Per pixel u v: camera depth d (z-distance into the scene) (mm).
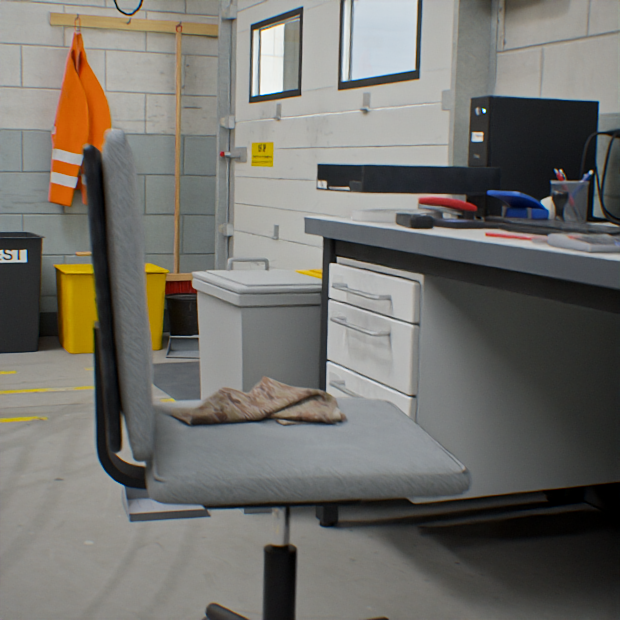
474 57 3151
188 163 5414
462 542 2473
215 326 2759
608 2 2657
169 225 5416
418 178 2303
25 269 4738
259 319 2572
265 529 2531
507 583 2231
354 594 2156
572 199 2342
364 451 1491
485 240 1780
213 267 5530
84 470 2980
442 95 3256
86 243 5272
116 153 1323
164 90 5324
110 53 5204
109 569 2257
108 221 1352
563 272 1569
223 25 5265
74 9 5115
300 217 4459
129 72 5249
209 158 5451
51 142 5150
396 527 2567
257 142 4934
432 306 2095
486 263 1767
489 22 3155
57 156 5076
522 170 2523
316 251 4306
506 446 2199
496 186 2377
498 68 3132
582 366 2246
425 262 2060
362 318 2297
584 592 2192
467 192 2352
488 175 2366
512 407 2193
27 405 3757
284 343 2606
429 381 2113
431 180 2315
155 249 5404
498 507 2738
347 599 2130
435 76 3365
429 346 2103
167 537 2460
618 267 1453
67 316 4770
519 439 2209
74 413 3655
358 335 2318
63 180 5086
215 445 1484
